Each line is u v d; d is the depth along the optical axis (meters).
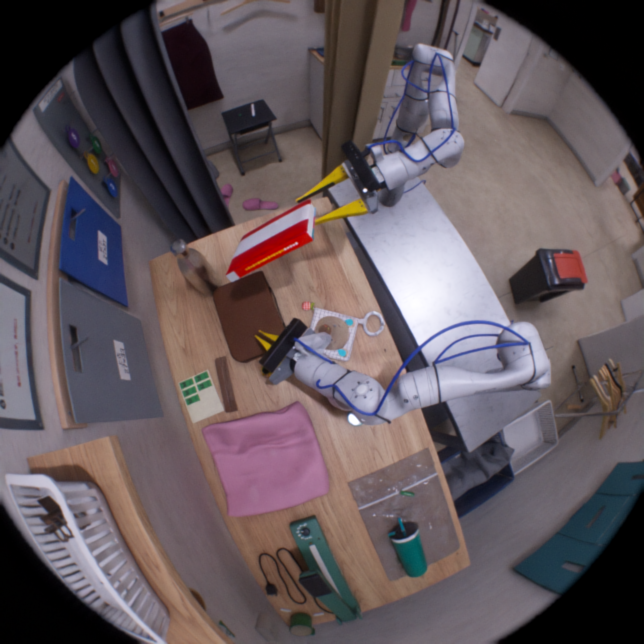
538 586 0.484
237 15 0.984
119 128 0.680
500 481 1.452
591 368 1.719
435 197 2.071
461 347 1.075
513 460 1.602
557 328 1.854
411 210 1.209
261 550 0.781
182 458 0.753
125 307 0.736
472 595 0.694
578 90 1.471
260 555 0.771
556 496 1.013
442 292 1.124
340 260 1.010
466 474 1.465
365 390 0.511
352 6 0.588
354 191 1.224
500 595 0.592
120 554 0.191
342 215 0.612
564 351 1.812
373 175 0.522
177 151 0.867
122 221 0.837
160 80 0.643
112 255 0.653
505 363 0.483
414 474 0.851
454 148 0.509
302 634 0.619
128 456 0.511
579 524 0.642
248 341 0.891
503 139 2.321
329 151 1.453
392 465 0.858
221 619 0.433
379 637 0.644
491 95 2.467
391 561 0.775
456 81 2.572
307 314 0.964
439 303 1.113
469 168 2.170
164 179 0.946
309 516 0.808
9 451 0.194
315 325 0.938
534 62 1.451
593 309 1.906
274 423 0.806
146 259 0.991
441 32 1.273
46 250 0.412
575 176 2.308
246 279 0.937
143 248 0.985
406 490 0.838
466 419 1.012
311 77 1.686
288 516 0.814
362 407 0.505
